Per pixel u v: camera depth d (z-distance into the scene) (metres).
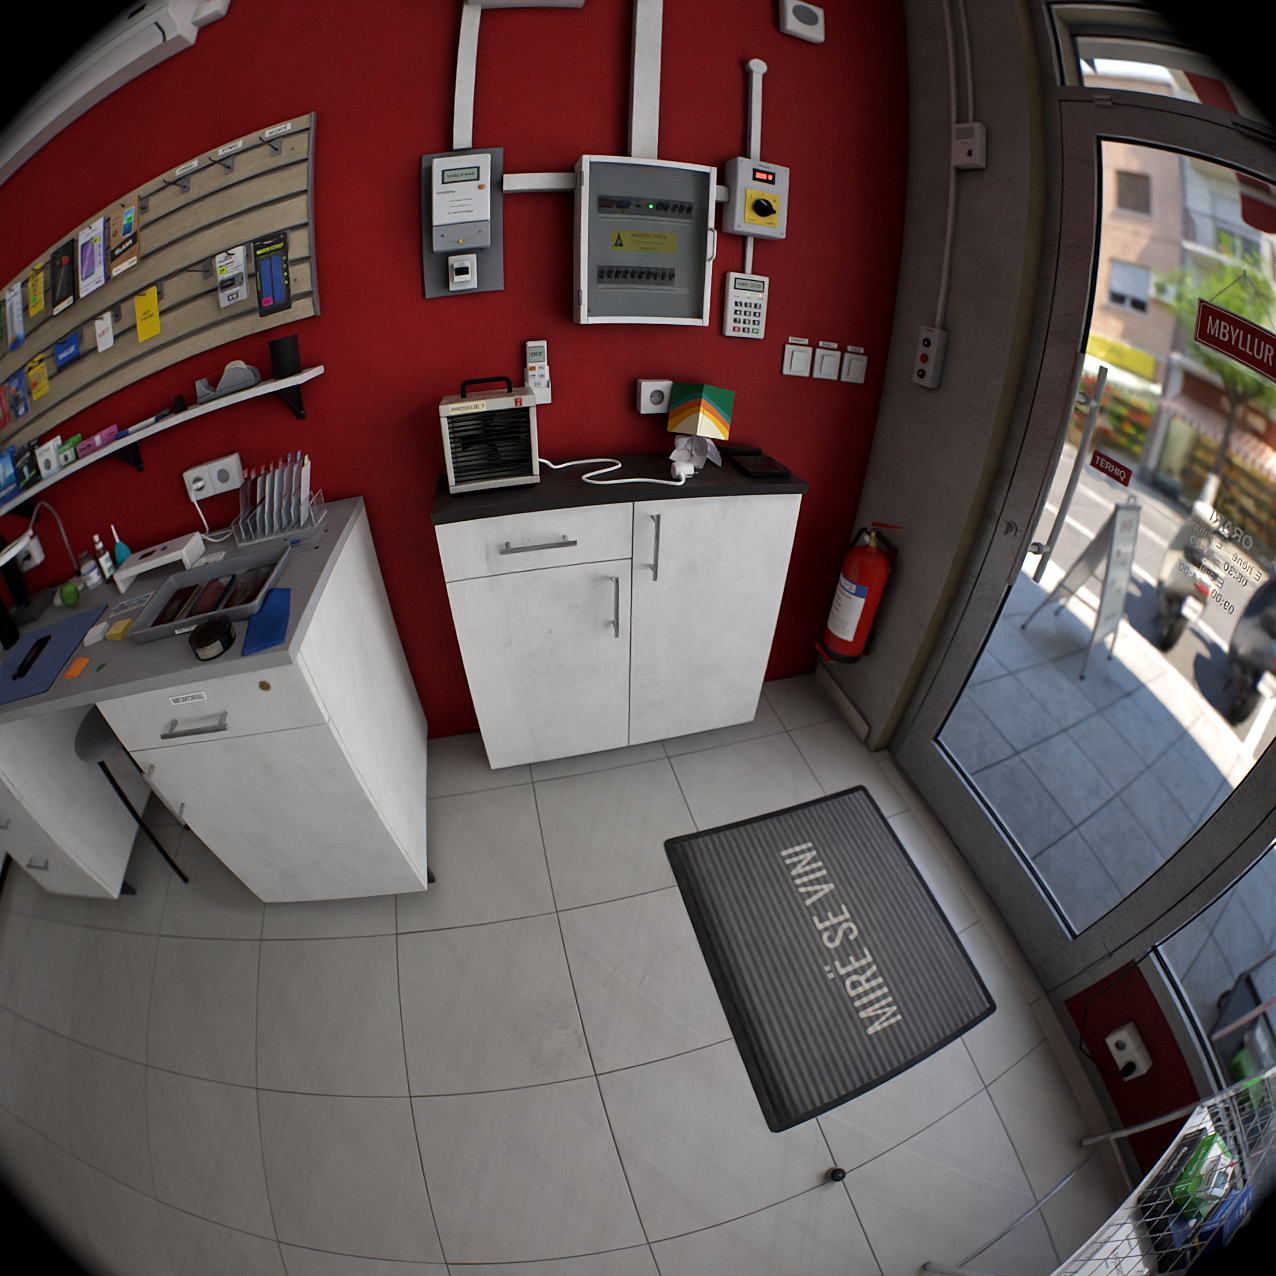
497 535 1.070
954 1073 0.839
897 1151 0.707
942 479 1.187
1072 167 0.451
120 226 0.380
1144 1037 0.569
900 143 0.796
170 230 0.508
